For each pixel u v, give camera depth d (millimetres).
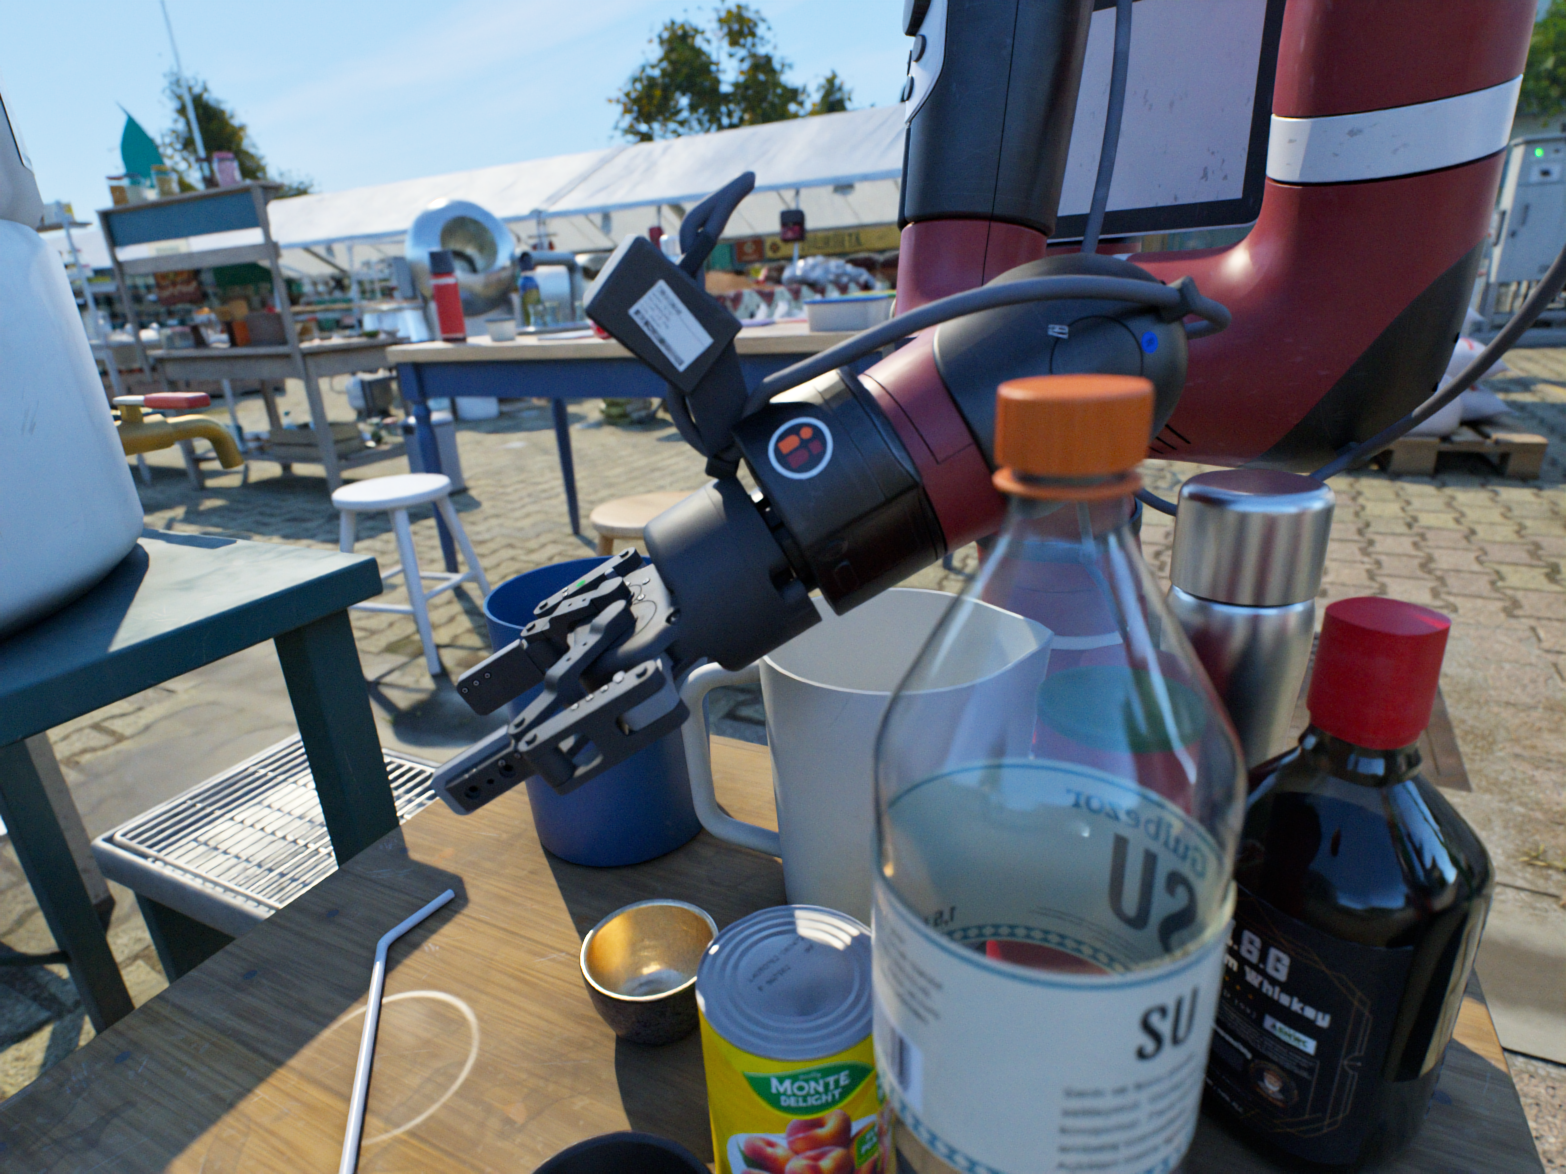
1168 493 3417
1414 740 302
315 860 956
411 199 14613
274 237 15044
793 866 466
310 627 612
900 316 286
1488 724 1672
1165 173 593
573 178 12686
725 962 333
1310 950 305
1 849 1591
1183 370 333
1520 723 1665
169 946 1076
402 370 2601
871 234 14498
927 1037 210
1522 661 1904
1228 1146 356
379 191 15791
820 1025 302
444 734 1910
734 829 500
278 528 3817
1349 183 438
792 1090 295
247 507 4259
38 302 537
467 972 475
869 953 333
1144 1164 206
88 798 1738
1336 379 476
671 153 12799
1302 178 452
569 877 546
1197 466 3824
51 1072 429
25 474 503
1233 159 567
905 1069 222
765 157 11566
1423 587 2340
